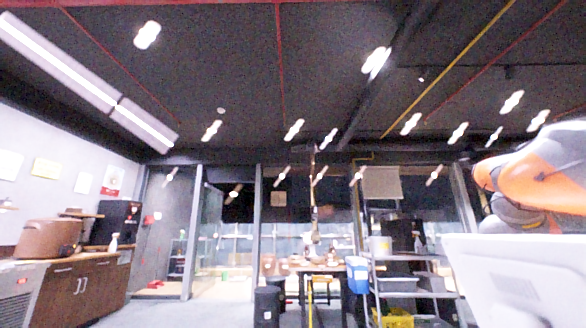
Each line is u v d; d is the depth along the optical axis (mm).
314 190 3236
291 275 5021
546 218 764
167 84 2424
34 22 1703
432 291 2037
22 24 1719
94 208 3211
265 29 1771
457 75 2305
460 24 1736
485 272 382
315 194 3223
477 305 431
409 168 5707
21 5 1483
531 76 2325
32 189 2443
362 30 1784
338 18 1682
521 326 302
